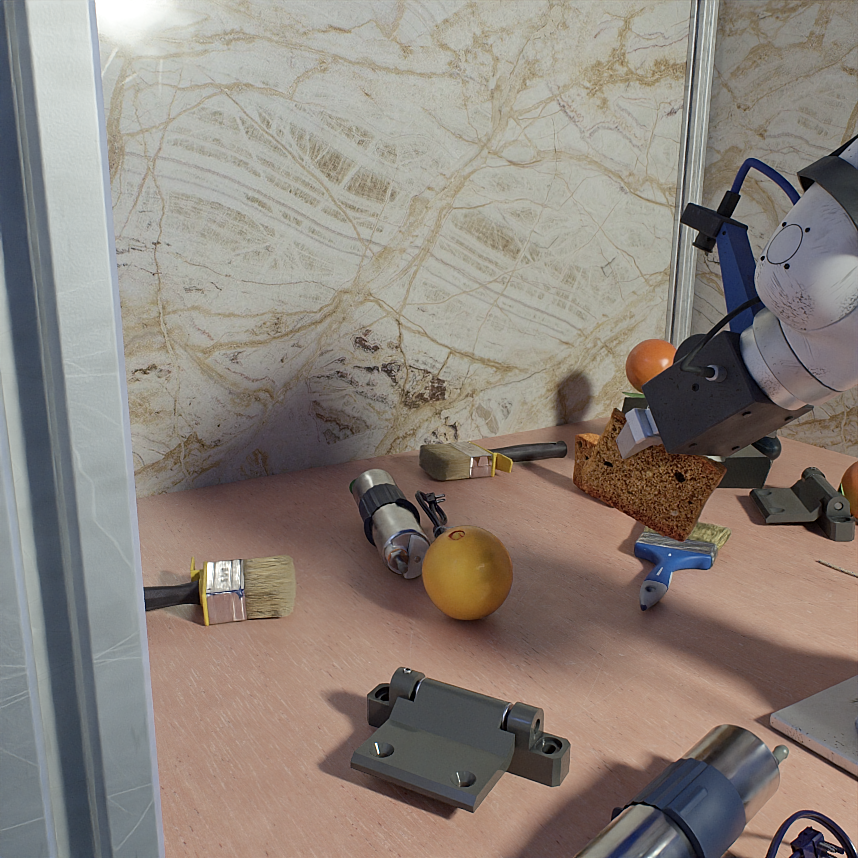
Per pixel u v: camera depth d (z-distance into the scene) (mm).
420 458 1238
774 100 1353
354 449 1282
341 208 1186
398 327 1274
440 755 602
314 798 593
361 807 585
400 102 1196
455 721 625
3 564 147
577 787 606
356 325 1238
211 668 747
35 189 137
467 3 1214
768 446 1269
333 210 1181
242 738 655
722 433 667
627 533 1035
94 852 175
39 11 131
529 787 606
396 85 1187
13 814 157
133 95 1021
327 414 1246
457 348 1336
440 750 607
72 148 138
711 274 1494
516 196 1329
